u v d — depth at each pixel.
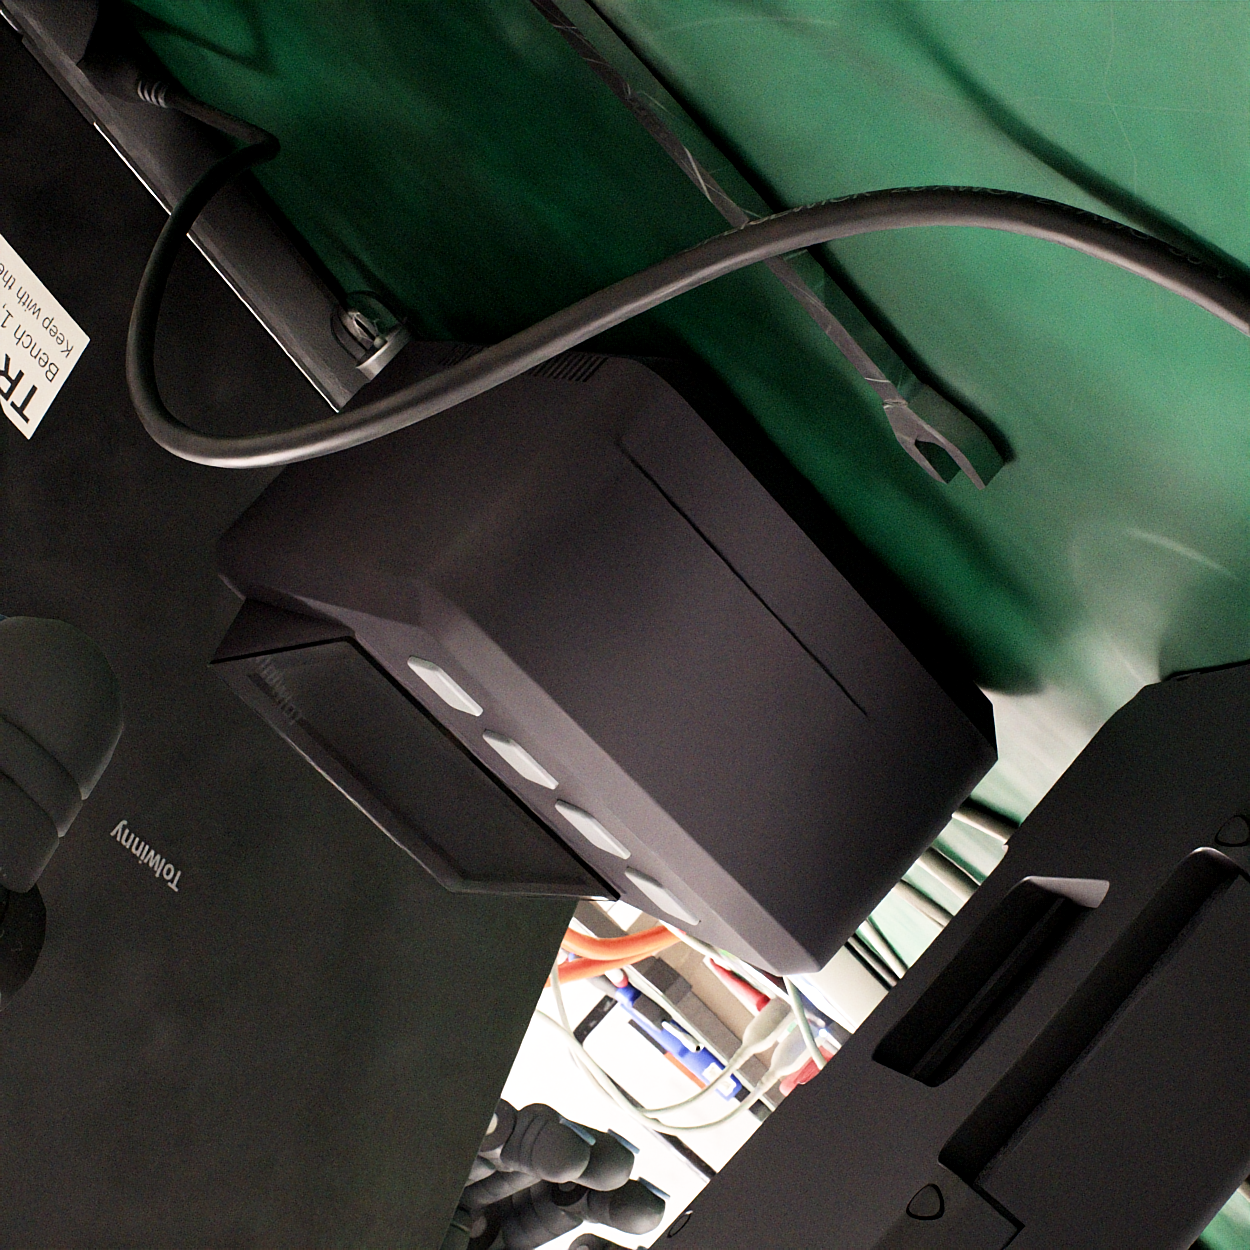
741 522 0.331
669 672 0.330
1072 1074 0.209
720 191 0.252
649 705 0.330
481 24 0.278
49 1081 0.446
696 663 0.331
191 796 0.481
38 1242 0.444
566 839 0.390
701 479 0.328
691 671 0.331
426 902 0.559
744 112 0.238
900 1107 0.237
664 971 1.966
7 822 0.193
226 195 0.464
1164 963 0.211
